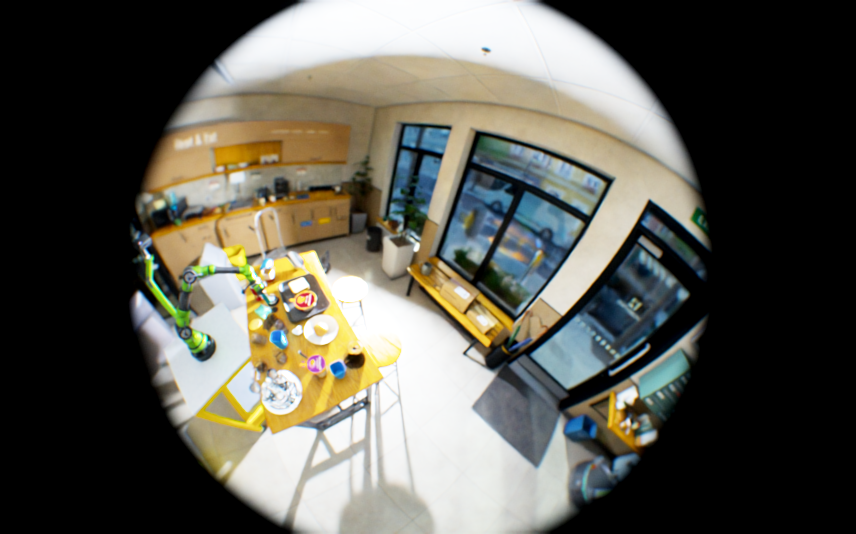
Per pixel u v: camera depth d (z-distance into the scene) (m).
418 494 0.743
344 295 1.454
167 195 0.854
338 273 2.544
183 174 0.952
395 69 0.946
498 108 1.216
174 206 0.969
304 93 1.562
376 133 2.710
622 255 0.928
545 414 1.405
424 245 2.586
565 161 1.090
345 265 2.726
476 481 0.855
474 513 0.607
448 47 0.556
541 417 1.376
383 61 0.820
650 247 0.700
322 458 0.818
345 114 2.268
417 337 2.030
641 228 0.694
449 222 2.321
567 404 1.370
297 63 0.714
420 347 1.930
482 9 0.226
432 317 2.330
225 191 1.682
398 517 0.560
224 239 1.709
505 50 0.446
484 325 1.698
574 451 0.982
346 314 2.029
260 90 1.106
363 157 3.050
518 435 1.217
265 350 0.657
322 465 0.772
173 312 0.413
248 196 2.019
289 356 0.688
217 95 0.778
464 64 0.706
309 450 0.832
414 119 1.997
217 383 0.452
